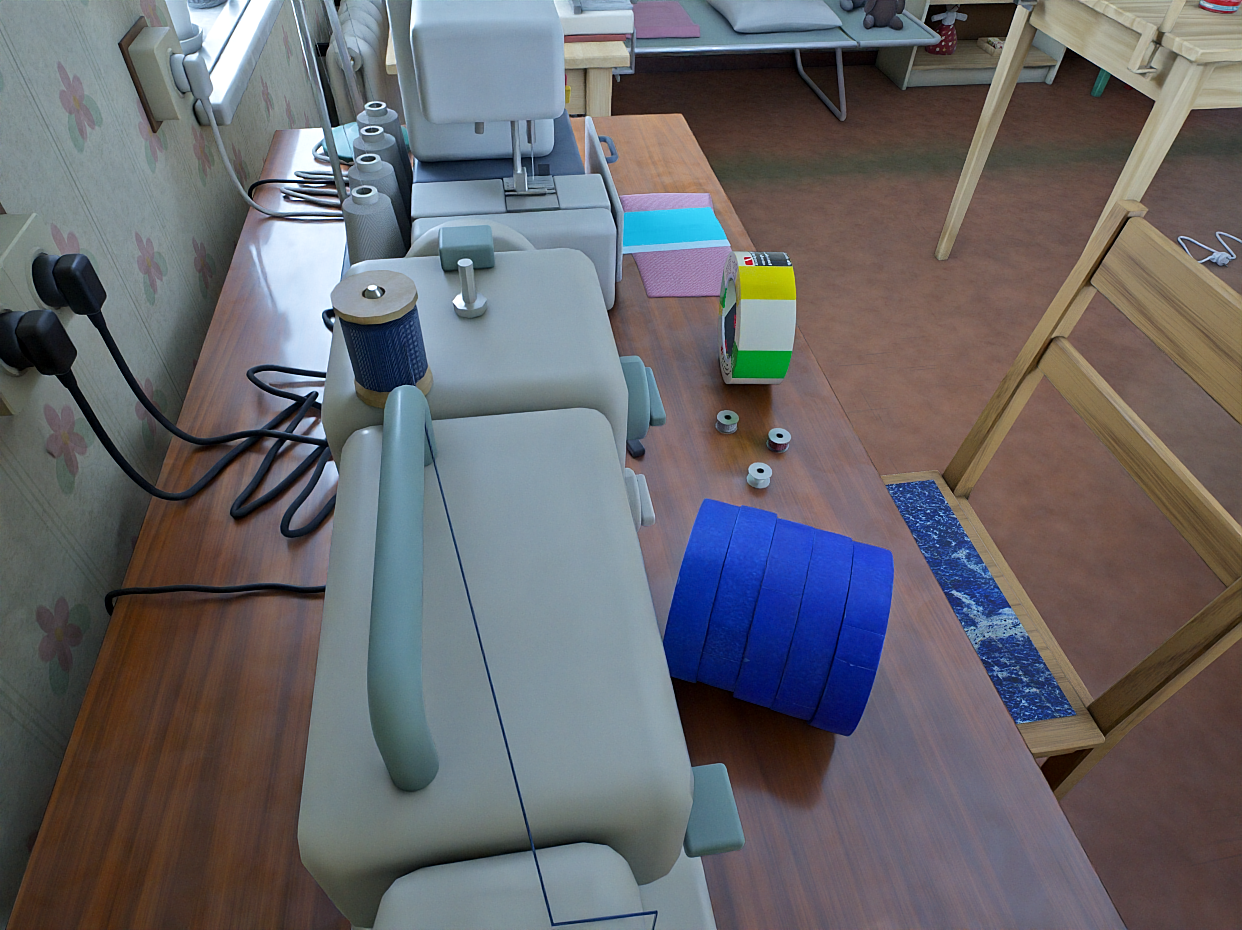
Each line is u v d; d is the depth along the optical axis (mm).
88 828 465
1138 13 1560
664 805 192
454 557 238
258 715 517
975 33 3517
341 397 291
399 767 179
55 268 551
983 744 515
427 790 189
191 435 685
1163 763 1285
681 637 470
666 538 630
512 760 194
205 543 616
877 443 1804
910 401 1911
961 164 2848
